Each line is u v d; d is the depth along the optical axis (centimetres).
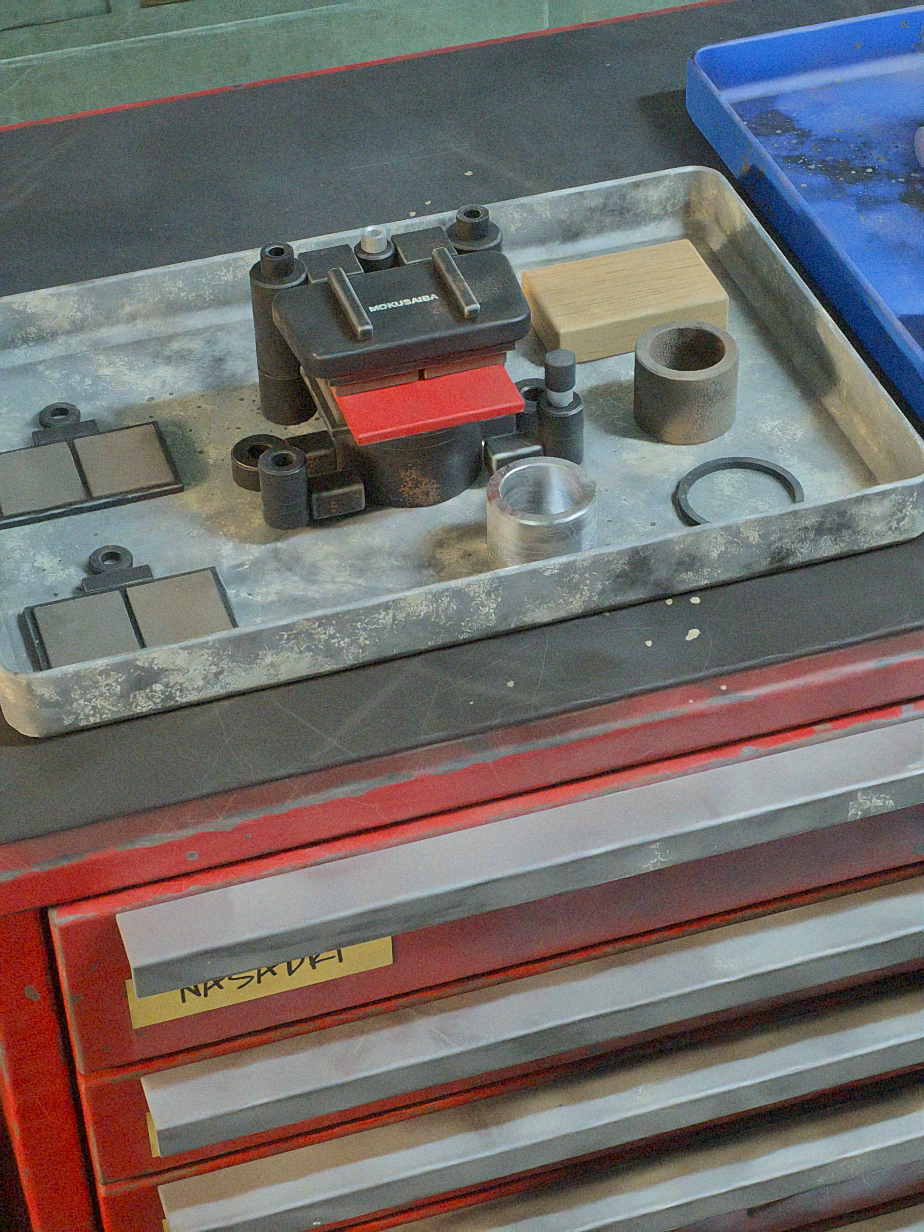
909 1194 111.8
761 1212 109.3
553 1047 95.0
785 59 119.5
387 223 107.7
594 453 100.4
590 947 96.6
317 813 88.4
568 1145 98.7
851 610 94.0
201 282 106.5
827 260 106.7
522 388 101.7
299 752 89.2
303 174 116.4
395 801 89.2
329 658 91.2
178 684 89.9
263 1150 97.6
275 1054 93.5
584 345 104.1
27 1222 107.6
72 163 117.5
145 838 86.9
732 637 93.1
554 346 104.1
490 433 100.9
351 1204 96.9
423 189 115.2
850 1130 105.4
